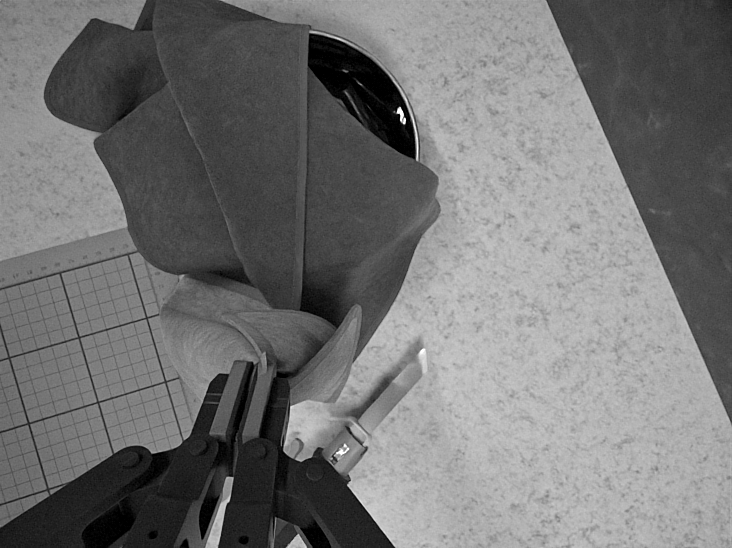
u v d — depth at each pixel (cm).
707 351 41.9
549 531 40.9
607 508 41.5
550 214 41.8
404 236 38.8
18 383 36.8
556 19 42.2
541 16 42.3
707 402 42.7
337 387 36.9
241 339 24.5
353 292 38.1
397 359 40.0
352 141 34.4
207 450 15.4
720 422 42.8
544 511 40.9
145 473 14.7
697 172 35.2
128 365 37.6
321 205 33.4
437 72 41.2
